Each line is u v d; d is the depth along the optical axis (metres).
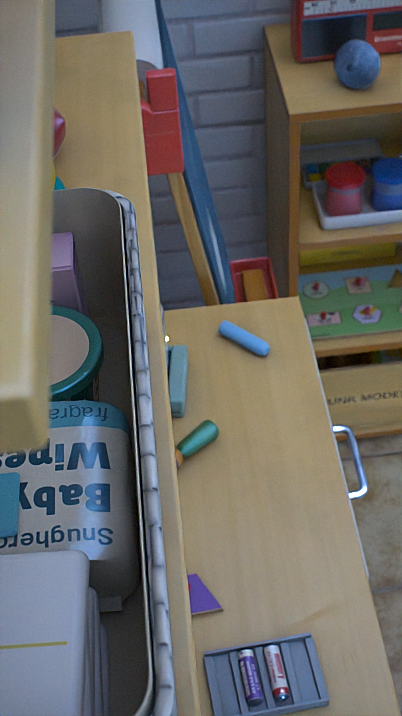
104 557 0.489
